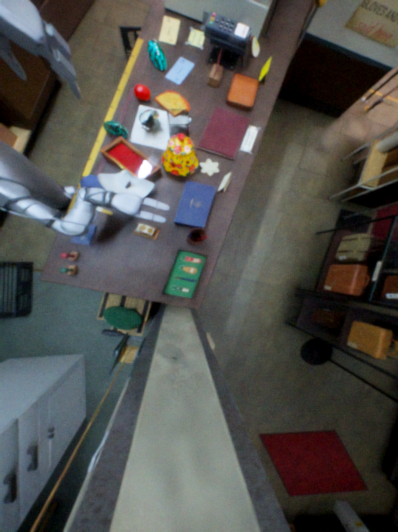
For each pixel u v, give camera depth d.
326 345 1.773
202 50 0.704
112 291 0.663
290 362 1.747
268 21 0.738
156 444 0.209
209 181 0.708
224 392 0.326
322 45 1.300
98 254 0.657
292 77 1.535
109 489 0.160
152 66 0.680
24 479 0.903
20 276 1.443
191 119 0.699
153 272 0.681
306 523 1.691
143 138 0.676
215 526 0.152
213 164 0.701
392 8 1.076
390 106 1.885
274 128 1.722
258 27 0.678
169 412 0.258
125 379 1.553
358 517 1.701
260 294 1.706
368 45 1.252
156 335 0.512
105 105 1.530
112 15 1.537
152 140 0.680
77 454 1.505
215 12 0.663
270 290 1.719
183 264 0.690
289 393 1.745
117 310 1.085
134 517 0.147
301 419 1.761
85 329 1.512
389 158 1.505
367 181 1.421
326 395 1.794
